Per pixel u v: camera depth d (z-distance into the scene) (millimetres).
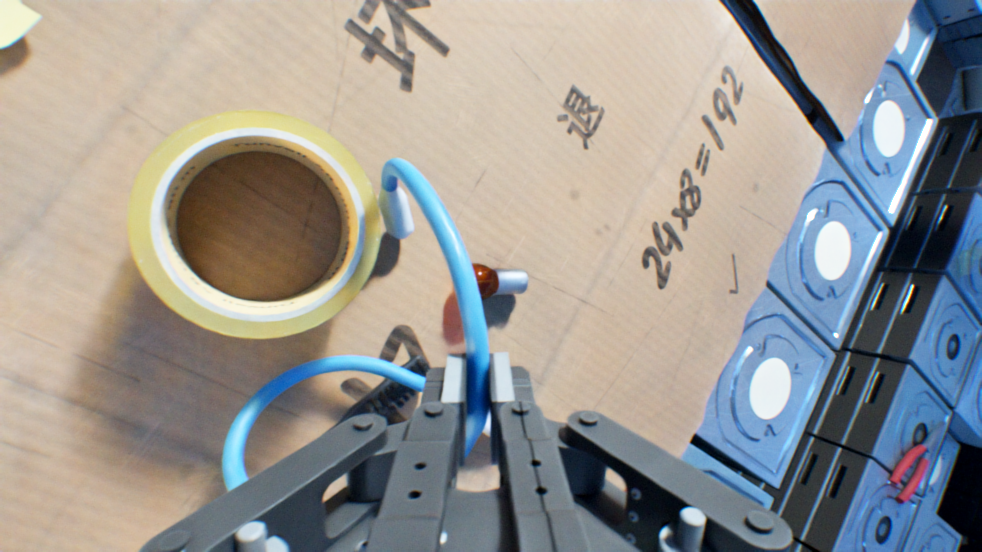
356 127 276
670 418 397
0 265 214
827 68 449
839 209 488
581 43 337
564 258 342
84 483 232
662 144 374
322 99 266
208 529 99
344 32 269
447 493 113
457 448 144
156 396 242
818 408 796
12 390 219
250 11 249
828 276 485
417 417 139
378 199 259
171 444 247
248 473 263
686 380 402
